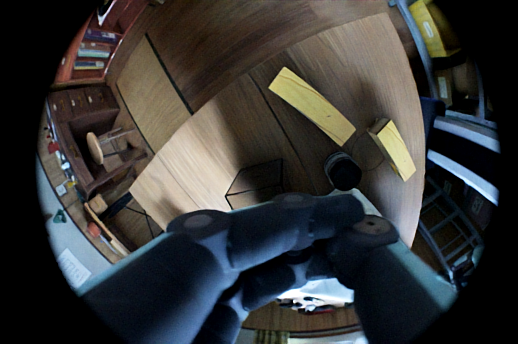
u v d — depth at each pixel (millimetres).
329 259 58
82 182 475
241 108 195
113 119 952
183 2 529
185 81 815
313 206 55
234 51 714
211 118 205
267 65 165
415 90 141
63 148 368
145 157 1113
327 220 52
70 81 372
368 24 115
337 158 182
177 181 271
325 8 523
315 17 564
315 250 64
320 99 149
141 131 1017
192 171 253
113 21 371
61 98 336
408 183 213
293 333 666
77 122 518
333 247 54
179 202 299
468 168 276
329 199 59
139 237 1017
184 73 789
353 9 488
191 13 581
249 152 224
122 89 842
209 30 649
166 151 241
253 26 632
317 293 160
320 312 697
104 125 882
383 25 109
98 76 637
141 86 831
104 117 804
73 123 480
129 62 729
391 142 156
